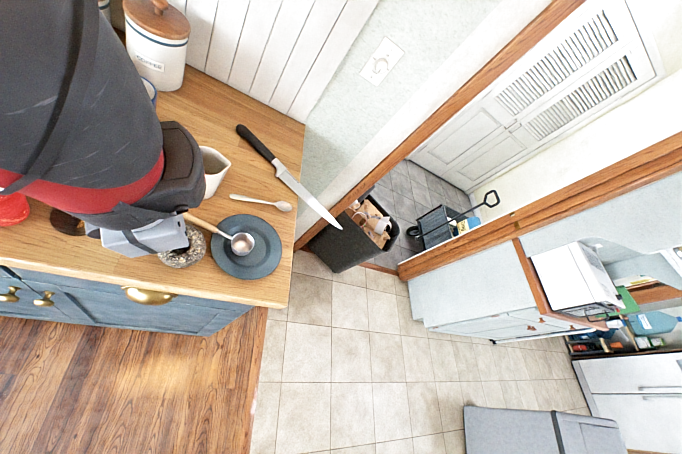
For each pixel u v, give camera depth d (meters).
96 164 0.122
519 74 2.275
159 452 0.960
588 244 1.572
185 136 0.206
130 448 0.923
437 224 2.145
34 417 0.832
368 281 1.939
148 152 0.150
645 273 1.667
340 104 0.800
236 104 0.725
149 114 0.142
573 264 1.290
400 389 1.675
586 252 1.325
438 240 2.090
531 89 2.395
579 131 2.759
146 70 0.556
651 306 3.033
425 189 3.097
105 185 0.138
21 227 0.371
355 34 0.627
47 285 0.526
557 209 1.306
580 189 1.235
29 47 0.081
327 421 1.343
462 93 0.748
